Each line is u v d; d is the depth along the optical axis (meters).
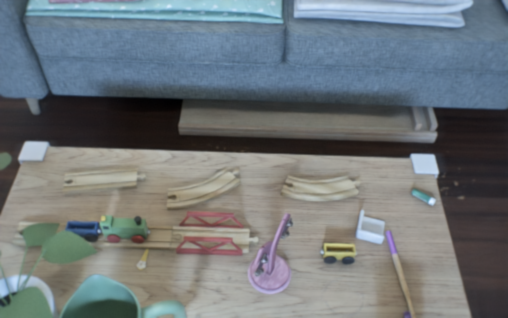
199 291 0.900
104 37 1.463
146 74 1.598
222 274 0.922
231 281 0.913
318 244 0.966
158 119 1.796
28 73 1.576
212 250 0.939
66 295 0.890
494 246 1.497
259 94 1.653
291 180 1.050
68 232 0.648
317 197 1.020
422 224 0.999
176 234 0.960
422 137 1.730
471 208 1.582
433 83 1.598
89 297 0.729
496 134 1.785
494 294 1.401
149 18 1.458
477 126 1.807
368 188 1.052
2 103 1.830
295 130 1.719
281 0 1.496
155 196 1.028
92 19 1.459
